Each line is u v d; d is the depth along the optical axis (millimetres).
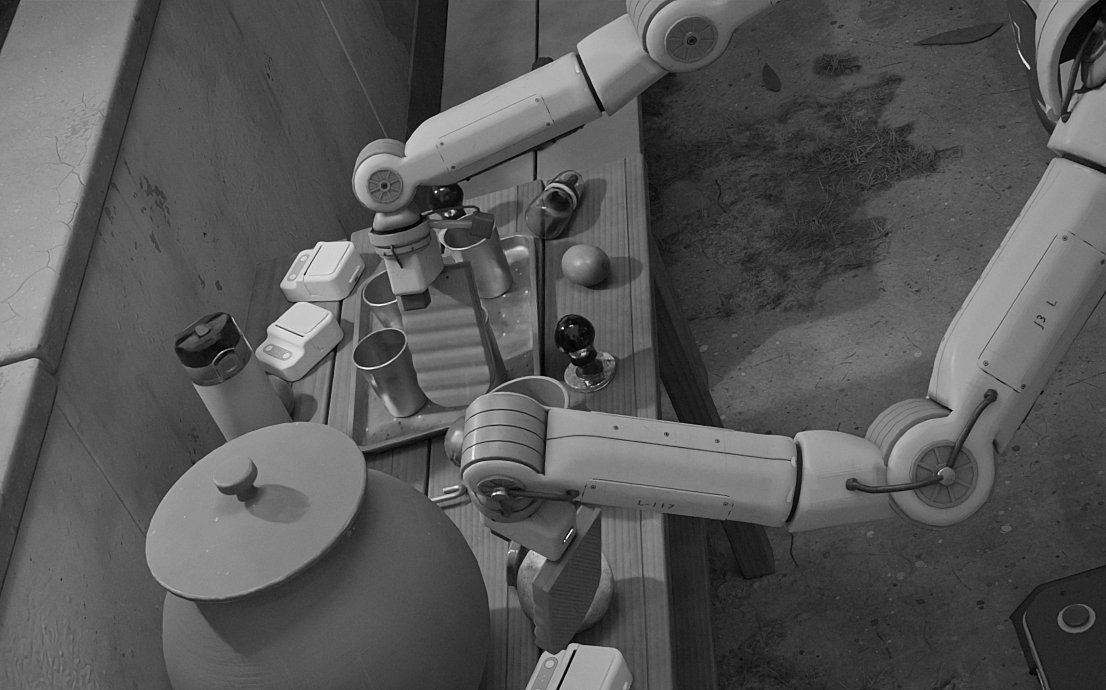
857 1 4373
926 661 3021
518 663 2221
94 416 2547
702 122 4236
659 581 2240
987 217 3712
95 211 2663
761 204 3964
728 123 4202
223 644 1995
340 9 4055
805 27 4367
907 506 1764
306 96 3710
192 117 3135
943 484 1749
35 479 2364
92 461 2515
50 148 2757
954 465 1757
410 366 2555
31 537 2320
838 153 4002
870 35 4263
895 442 1764
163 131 3007
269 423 2488
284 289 2855
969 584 3101
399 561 2016
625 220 2749
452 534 2100
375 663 1984
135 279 2774
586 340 2474
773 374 3594
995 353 1752
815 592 3192
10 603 2237
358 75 4060
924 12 4258
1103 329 3403
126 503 2574
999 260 1780
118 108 2823
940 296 3598
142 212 2856
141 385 2704
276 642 1975
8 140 2815
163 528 2044
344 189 3786
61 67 2925
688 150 4179
